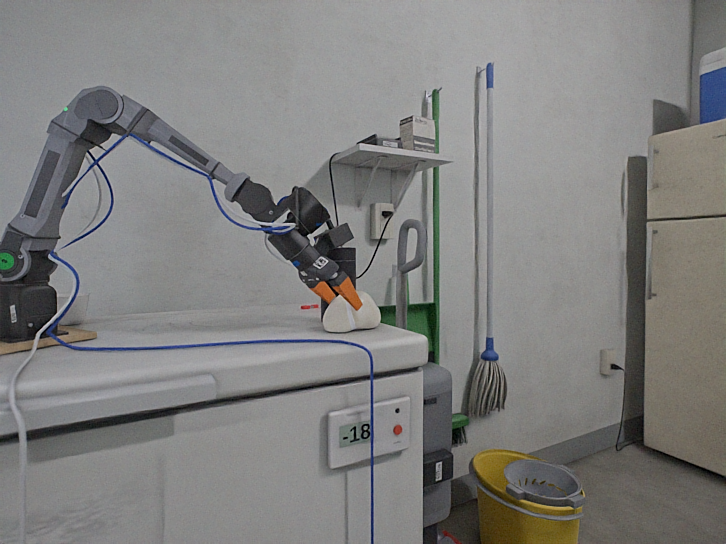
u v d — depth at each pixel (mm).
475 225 1633
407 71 1466
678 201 1876
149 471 531
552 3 1817
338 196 1351
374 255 1307
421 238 1164
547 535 1193
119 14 1052
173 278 1125
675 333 1896
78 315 849
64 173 667
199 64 1143
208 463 565
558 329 1887
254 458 595
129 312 1077
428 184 1520
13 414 436
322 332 762
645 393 2014
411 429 724
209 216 1165
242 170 1205
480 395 1560
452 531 1470
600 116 1999
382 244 1434
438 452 1159
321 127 1317
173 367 543
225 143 1180
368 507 687
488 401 1566
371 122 1402
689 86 2381
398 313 1263
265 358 598
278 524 614
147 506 531
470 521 1524
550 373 1868
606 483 1769
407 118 1336
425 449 1156
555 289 1870
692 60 2387
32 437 480
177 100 1119
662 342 1944
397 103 1450
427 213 1521
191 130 1137
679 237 1875
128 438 519
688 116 2385
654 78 2211
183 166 683
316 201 711
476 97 1621
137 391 492
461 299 1608
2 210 953
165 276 1115
